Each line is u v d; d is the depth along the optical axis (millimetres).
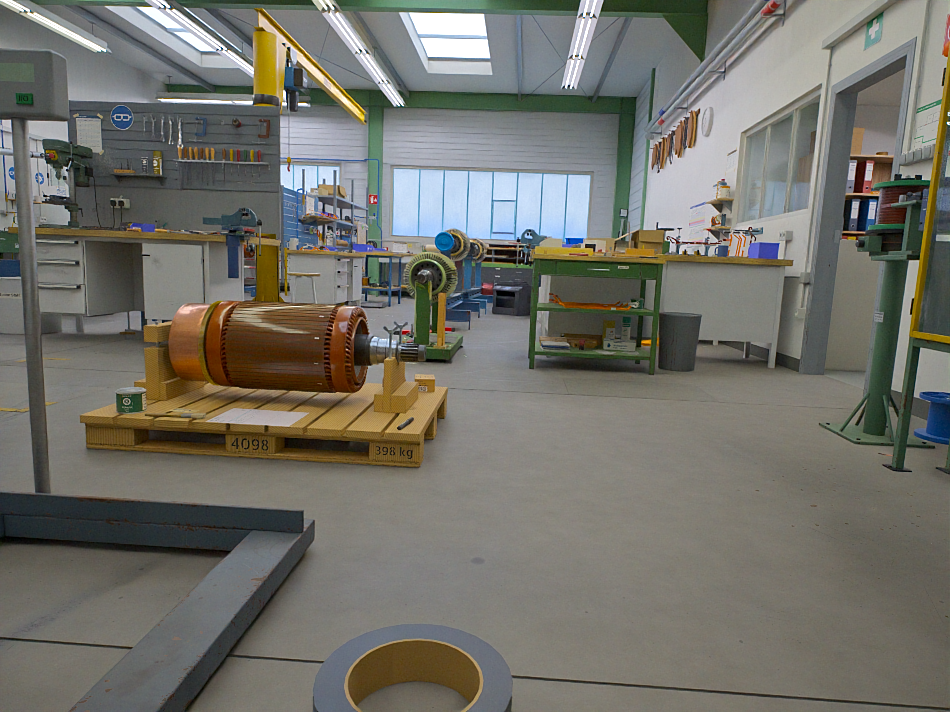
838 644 1232
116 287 5168
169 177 5294
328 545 1568
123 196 5338
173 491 1881
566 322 5040
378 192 13177
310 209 8061
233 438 2217
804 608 1362
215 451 2229
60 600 1272
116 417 2228
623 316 5007
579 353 4414
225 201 5295
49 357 4105
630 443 2621
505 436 2648
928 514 1951
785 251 5142
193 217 5329
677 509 1906
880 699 1075
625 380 4146
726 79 6957
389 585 1386
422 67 11379
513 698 1039
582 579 1449
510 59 10741
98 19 9570
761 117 5859
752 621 1302
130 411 2254
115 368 3817
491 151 13203
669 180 9459
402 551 1552
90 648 1123
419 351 2517
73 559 1443
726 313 4958
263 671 1080
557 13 7983
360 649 1029
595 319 5023
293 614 1257
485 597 1352
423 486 2012
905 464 2482
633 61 10582
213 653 1034
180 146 5252
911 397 2362
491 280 12823
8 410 2727
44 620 1202
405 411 2431
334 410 2436
